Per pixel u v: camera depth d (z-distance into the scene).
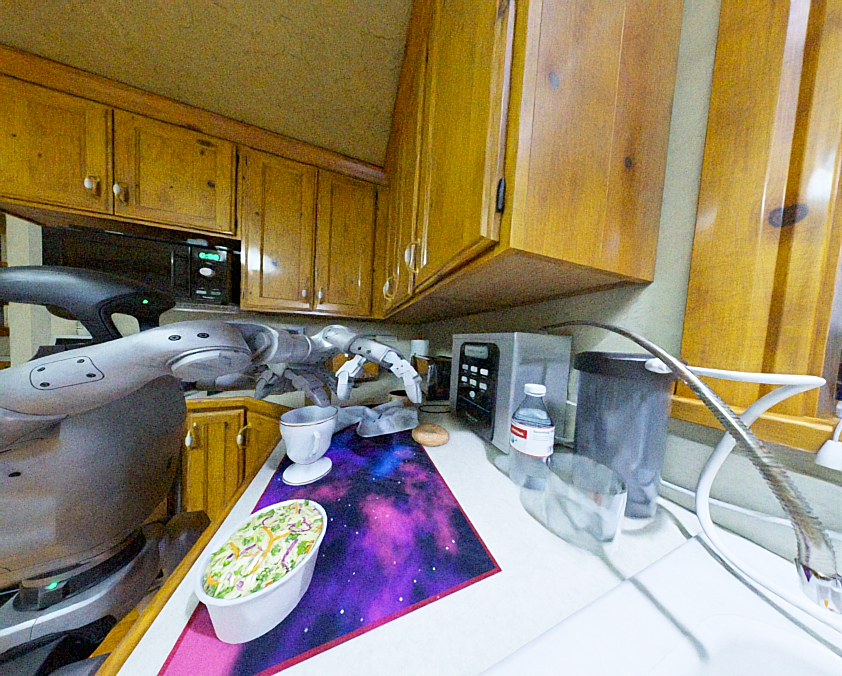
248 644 0.149
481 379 0.479
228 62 0.693
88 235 0.743
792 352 0.229
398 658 0.145
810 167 0.224
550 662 0.140
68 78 0.730
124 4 0.577
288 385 0.496
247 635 0.148
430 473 0.346
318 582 0.188
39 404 0.161
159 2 0.571
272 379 0.375
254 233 0.950
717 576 0.197
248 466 0.718
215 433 0.718
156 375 0.197
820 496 0.210
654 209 0.334
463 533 0.240
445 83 0.420
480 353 0.484
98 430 0.234
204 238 0.968
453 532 0.241
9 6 0.588
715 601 0.177
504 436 0.408
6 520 0.202
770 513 0.234
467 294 0.536
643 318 0.358
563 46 0.247
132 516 0.279
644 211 0.325
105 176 0.782
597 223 0.288
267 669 0.138
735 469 0.256
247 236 0.946
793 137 0.235
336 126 0.892
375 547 0.221
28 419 0.162
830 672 0.145
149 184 0.829
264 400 0.699
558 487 0.324
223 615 0.142
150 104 0.804
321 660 0.143
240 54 0.672
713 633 0.159
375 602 0.175
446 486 0.316
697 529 0.258
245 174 0.941
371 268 1.146
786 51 0.237
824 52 0.219
